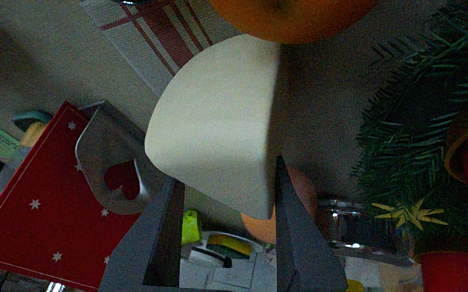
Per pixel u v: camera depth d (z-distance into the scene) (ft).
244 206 0.531
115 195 0.919
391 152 0.491
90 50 0.694
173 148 0.427
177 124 0.426
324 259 0.390
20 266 0.748
